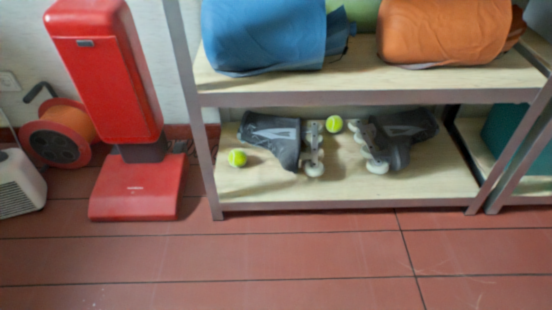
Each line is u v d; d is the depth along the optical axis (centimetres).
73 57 93.5
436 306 98.6
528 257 109.4
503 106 120.6
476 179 132.8
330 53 88.4
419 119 128.5
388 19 84.4
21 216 122.1
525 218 119.9
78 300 100.6
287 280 104.6
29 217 121.7
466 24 80.9
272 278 105.0
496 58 93.1
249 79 87.8
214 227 118.2
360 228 117.4
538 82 85.9
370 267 107.2
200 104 86.2
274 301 99.9
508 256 109.6
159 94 135.5
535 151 99.5
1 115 141.1
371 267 107.2
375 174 121.5
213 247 112.6
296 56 83.2
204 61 94.5
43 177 135.3
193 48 122.4
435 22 81.0
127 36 93.1
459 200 115.1
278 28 79.1
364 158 127.2
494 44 82.8
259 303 99.5
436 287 102.6
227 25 78.8
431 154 128.5
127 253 111.2
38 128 119.8
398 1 82.1
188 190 130.0
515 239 114.0
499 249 111.4
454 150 129.9
